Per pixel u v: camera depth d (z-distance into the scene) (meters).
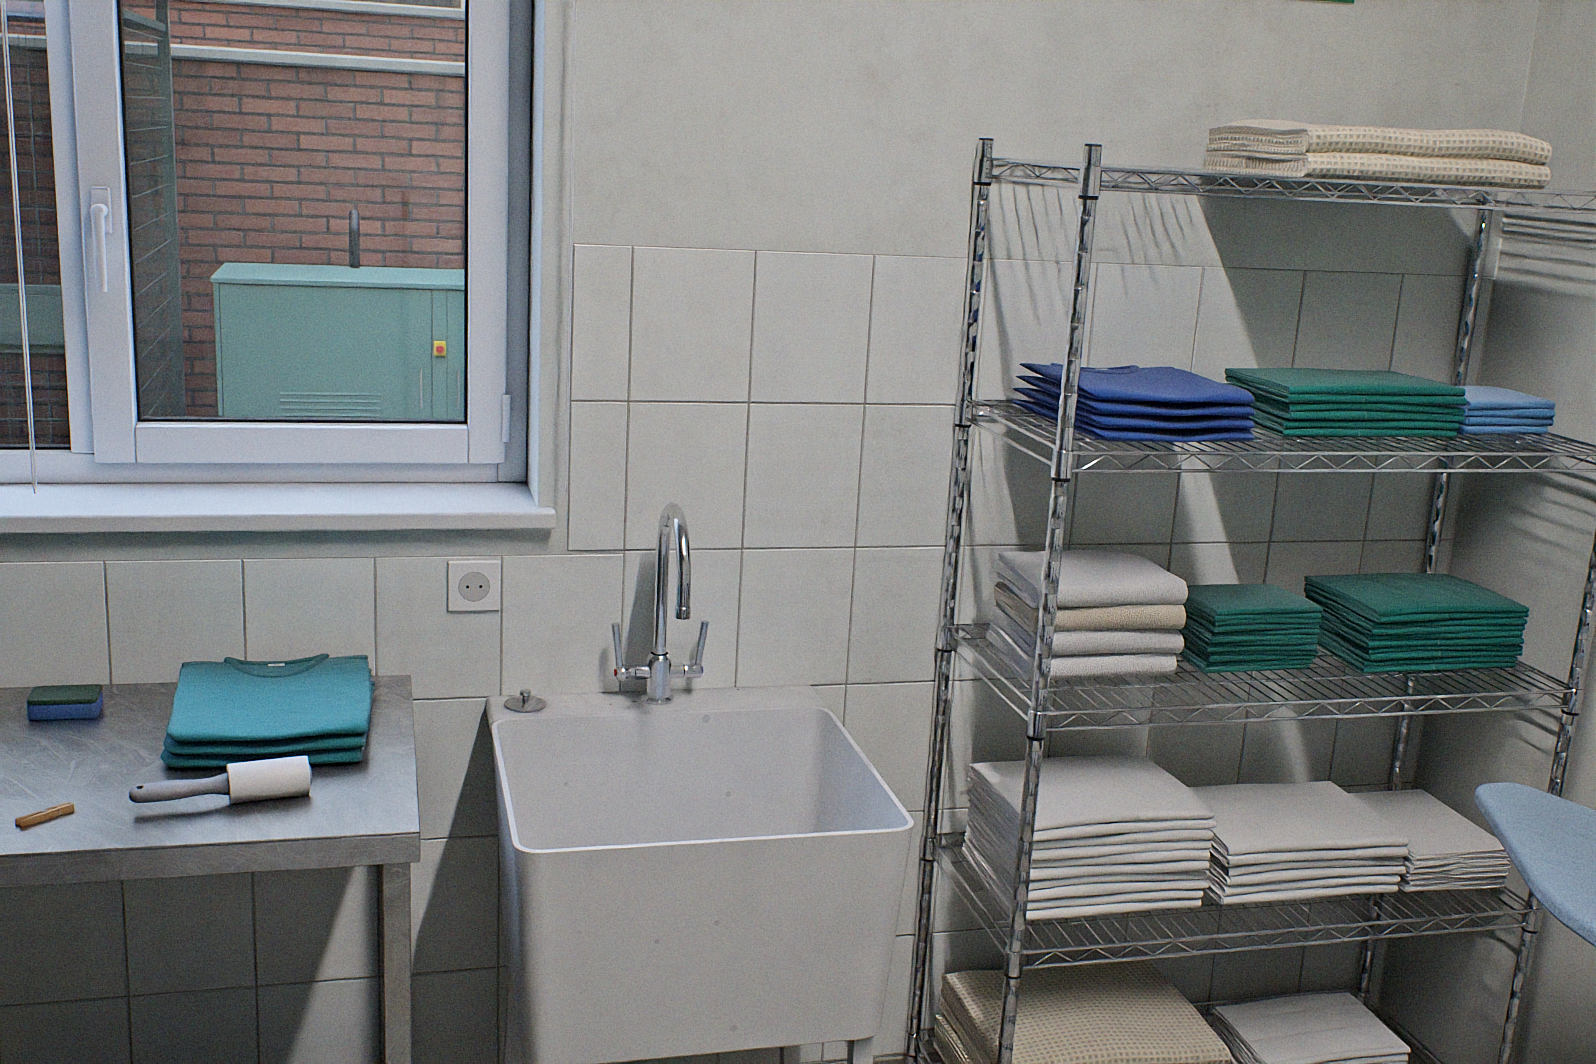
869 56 2.532
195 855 1.973
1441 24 2.767
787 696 2.710
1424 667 2.690
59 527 2.374
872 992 2.288
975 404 2.727
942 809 2.913
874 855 2.216
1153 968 2.994
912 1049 2.992
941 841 2.927
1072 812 2.580
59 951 2.568
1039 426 2.519
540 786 2.572
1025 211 2.663
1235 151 2.560
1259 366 2.843
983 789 2.720
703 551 2.669
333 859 2.019
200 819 2.035
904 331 2.659
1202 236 2.755
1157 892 2.650
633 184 2.491
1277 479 2.913
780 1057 2.808
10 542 2.395
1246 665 2.647
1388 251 2.853
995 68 2.588
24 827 1.986
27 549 2.403
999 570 2.648
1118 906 2.638
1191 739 3.007
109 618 2.455
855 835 2.198
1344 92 2.753
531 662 2.643
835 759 2.596
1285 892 2.718
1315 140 2.343
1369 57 2.748
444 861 2.694
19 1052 2.593
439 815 2.671
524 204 2.627
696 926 2.181
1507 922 2.908
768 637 2.738
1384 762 3.134
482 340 2.644
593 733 2.577
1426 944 3.135
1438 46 2.776
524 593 2.610
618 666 2.623
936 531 2.767
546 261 2.487
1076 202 2.682
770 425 2.642
